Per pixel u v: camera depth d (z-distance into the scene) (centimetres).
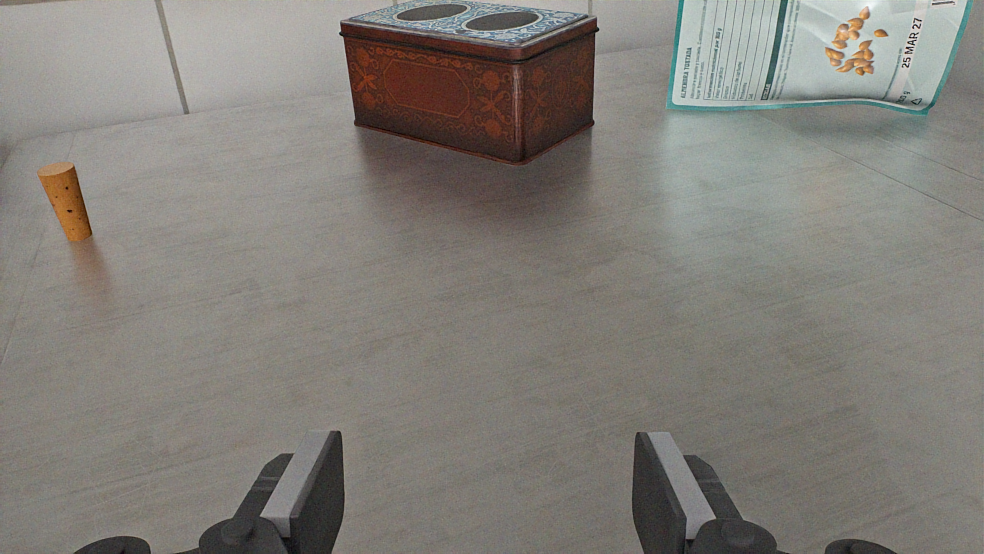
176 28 63.4
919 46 52.2
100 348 35.0
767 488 26.0
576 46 53.0
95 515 26.2
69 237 44.6
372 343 34.4
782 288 36.9
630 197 46.6
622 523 25.0
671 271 38.7
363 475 27.3
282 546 11.7
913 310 34.8
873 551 11.3
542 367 32.3
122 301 38.6
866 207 44.0
